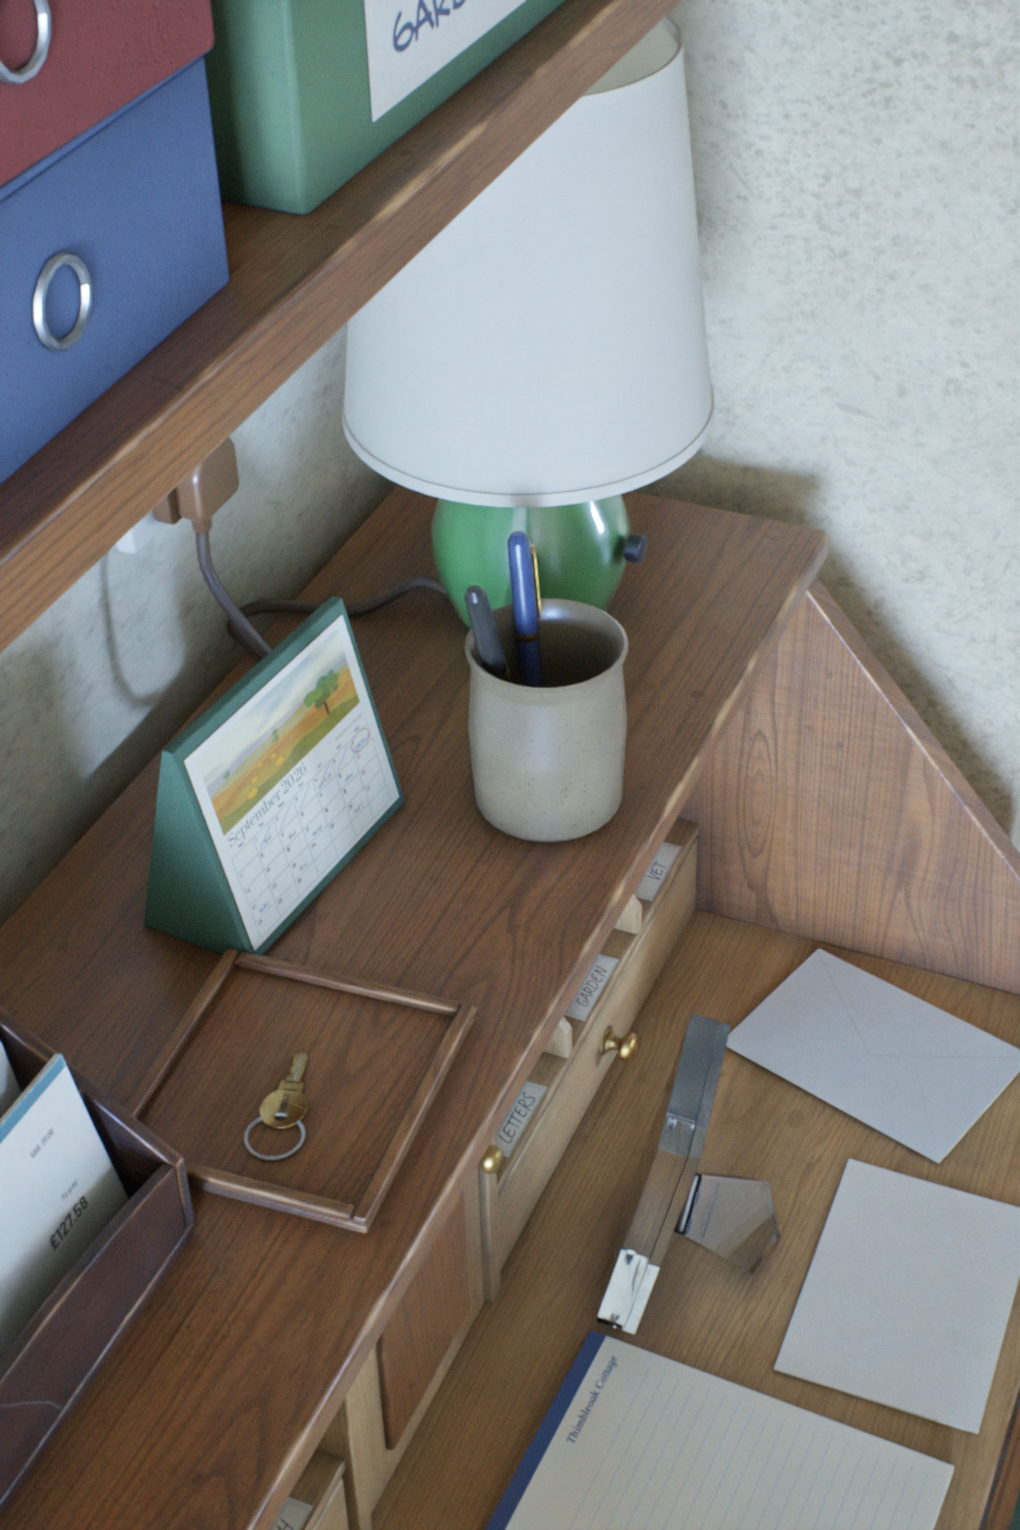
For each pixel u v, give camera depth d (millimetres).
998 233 1237
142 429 561
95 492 544
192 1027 979
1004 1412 1182
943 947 1435
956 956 1436
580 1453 1159
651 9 837
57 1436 823
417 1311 1118
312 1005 993
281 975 1007
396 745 1153
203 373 584
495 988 1007
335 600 1052
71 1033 990
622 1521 1127
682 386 1106
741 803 1432
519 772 1056
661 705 1176
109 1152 877
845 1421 1180
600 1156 1331
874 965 1458
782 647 1344
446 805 1113
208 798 982
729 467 1402
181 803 976
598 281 1040
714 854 1469
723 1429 1169
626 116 1008
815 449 1368
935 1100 1357
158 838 1000
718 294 1331
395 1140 920
